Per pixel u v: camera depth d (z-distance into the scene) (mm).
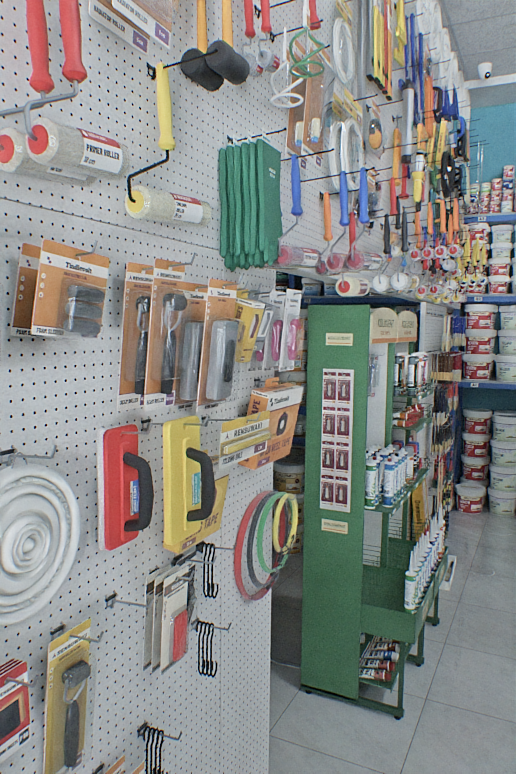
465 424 6387
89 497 1156
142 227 1261
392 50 3014
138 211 1176
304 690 3049
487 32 4847
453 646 3488
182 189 1388
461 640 3557
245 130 1649
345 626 2898
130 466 1202
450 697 2999
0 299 945
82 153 902
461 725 2784
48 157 863
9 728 946
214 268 1538
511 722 2807
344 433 2806
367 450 3048
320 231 2217
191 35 1386
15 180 958
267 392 1665
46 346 1037
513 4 4417
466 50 5171
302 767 2507
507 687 3086
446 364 4284
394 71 3070
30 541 961
